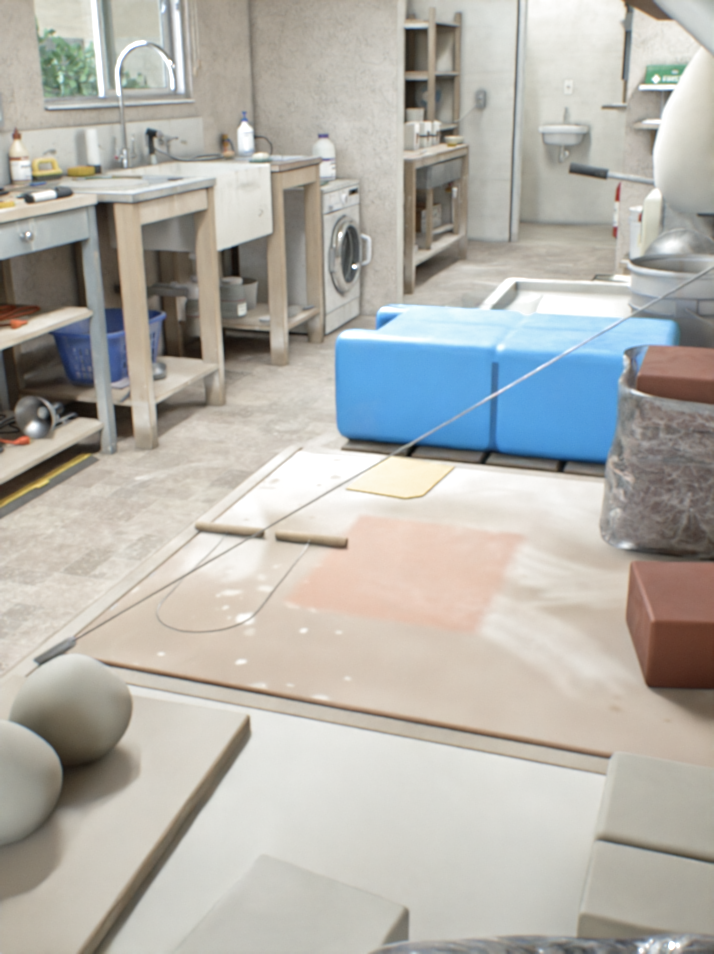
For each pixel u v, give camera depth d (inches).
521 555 41.48
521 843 25.94
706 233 104.65
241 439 153.41
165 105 190.74
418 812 27.08
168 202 146.97
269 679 33.17
